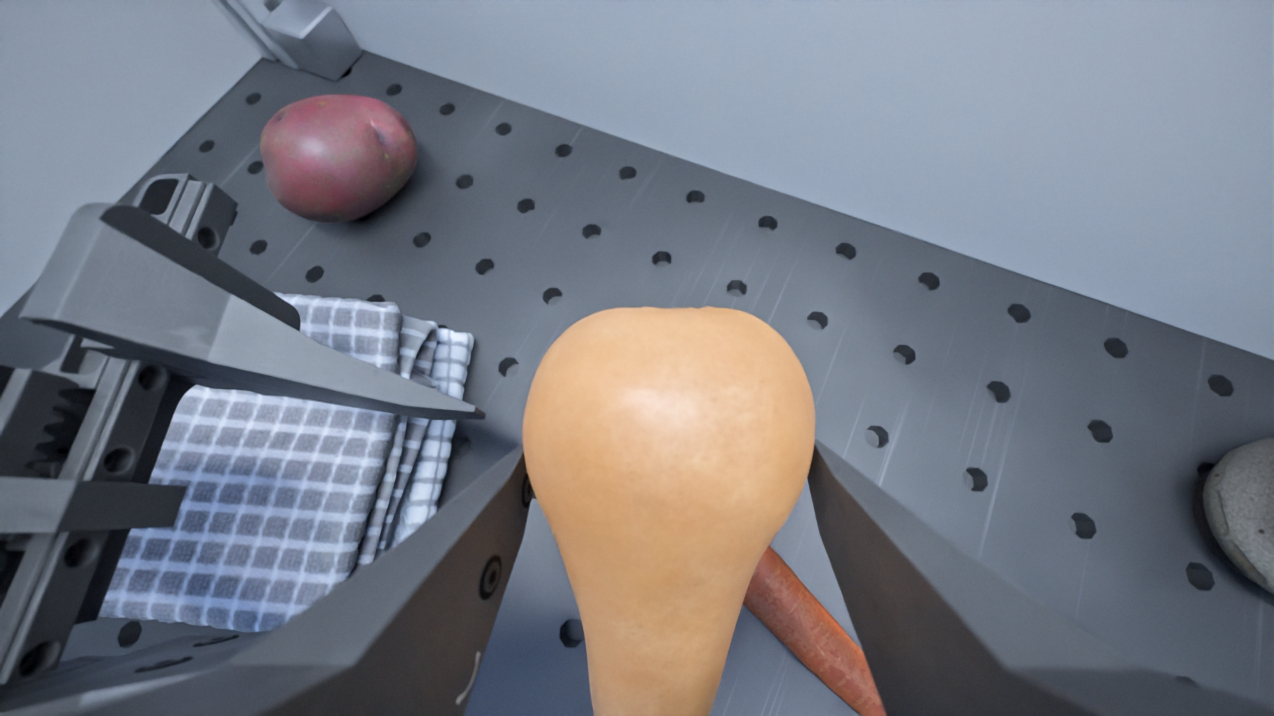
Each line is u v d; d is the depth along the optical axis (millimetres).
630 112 290
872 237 278
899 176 243
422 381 214
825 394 247
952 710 63
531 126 324
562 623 218
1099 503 221
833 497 93
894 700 77
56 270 85
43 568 92
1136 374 241
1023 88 182
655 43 238
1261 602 204
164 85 321
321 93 347
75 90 286
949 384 245
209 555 177
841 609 213
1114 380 241
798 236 281
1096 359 245
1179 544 214
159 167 332
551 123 324
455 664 78
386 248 296
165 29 310
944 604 63
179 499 112
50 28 268
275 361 101
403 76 348
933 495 227
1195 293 226
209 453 188
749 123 256
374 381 105
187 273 97
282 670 54
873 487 88
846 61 203
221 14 333
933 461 232
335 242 300
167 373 113
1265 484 186
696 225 288
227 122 343
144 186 119
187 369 112
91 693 78
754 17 204
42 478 95
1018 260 256
